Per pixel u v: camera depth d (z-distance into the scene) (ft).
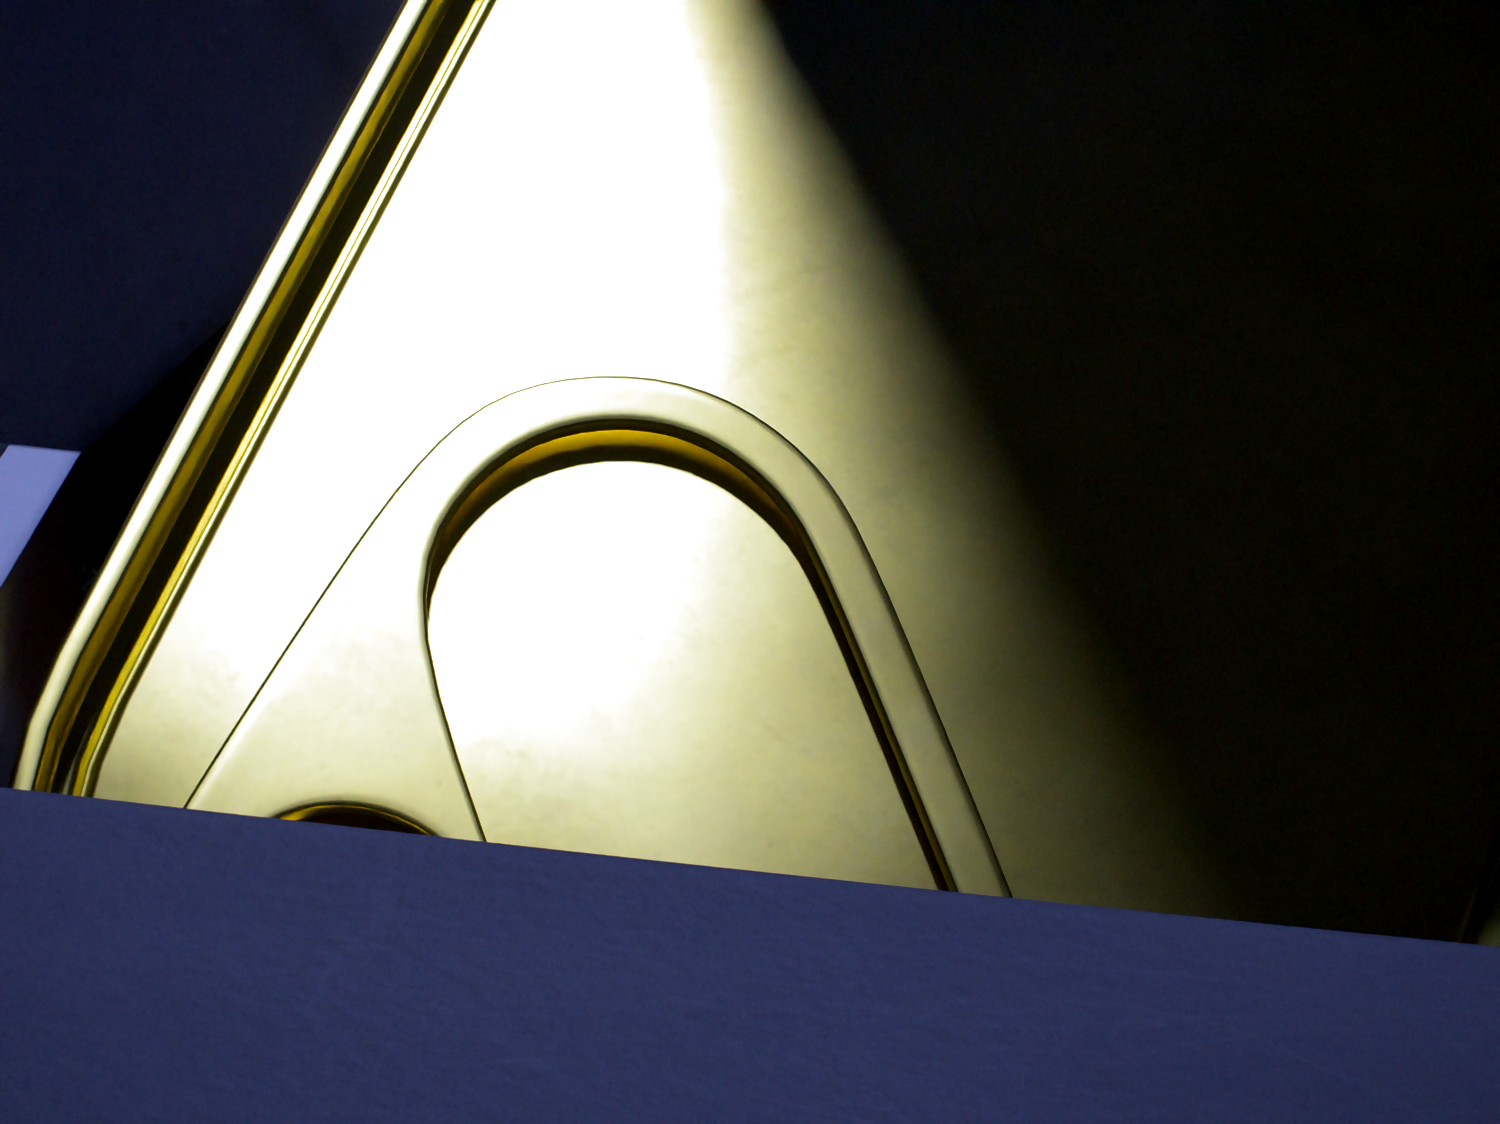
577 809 0.517
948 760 0.517
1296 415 0.544
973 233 0.550
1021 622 0.531
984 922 0.339
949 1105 0.312
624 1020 0.318
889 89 0.556
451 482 0.525
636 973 0.325
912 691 0.520
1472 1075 0.324
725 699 0.524
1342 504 0.540
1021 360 0.544
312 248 0.538
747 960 0.329
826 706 0.524
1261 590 0.535
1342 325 0.549
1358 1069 0.323
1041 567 0.534
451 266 0.542
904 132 0.554
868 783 0.521
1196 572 0.535
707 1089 0.311
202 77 1.212
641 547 0.530
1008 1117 0.311
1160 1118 0.314
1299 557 0.537
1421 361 0.548
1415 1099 0.320
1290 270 0.552
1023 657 0.529
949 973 0.331
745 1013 0.321
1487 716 0.531
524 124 0.550
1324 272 0.552
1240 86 0.561
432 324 0.538
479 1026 0.315
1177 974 0.334
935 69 0.558
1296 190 0.556
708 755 0.521
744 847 0.517
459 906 0.332
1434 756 0.529
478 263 0.542
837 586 0.524
